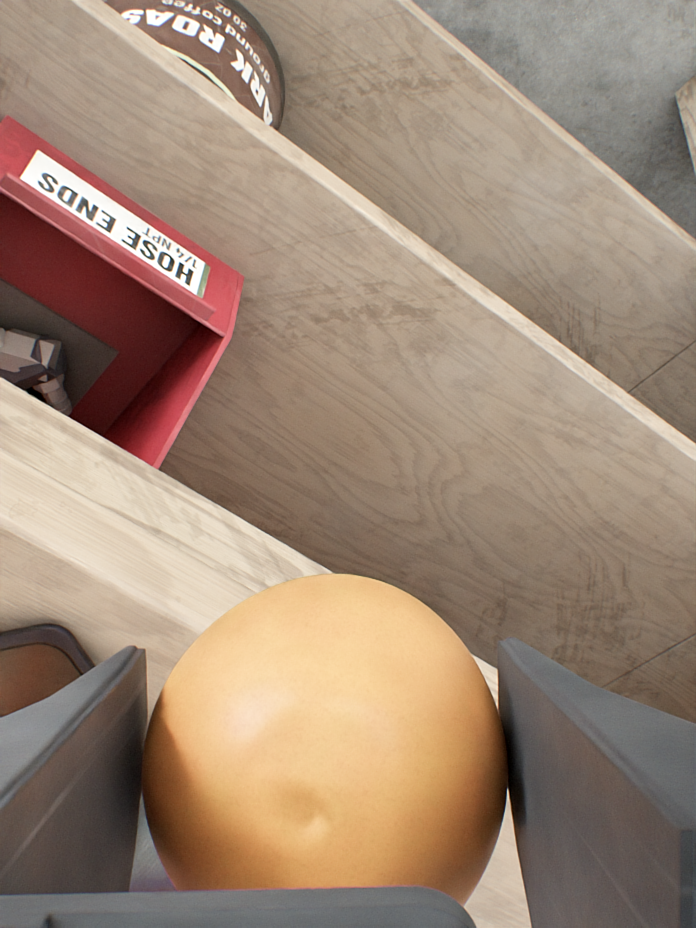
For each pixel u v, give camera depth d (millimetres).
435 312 596
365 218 562
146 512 353
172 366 611
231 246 581
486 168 841
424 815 129
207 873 132
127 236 542
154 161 552
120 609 247
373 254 576
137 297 604
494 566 726
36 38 516
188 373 569
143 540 252
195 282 555
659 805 94
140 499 354
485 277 906
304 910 75
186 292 531
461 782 133
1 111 542
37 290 608
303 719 129
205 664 140
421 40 781
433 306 593
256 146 541
